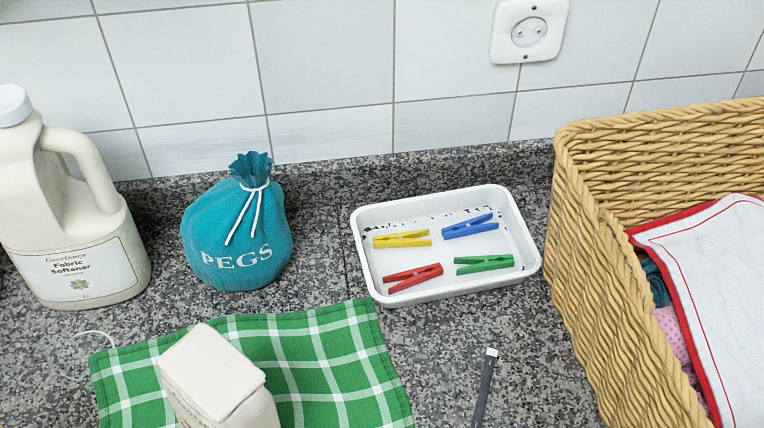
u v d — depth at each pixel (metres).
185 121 0.811
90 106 0.775
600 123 0.718
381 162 0.885
